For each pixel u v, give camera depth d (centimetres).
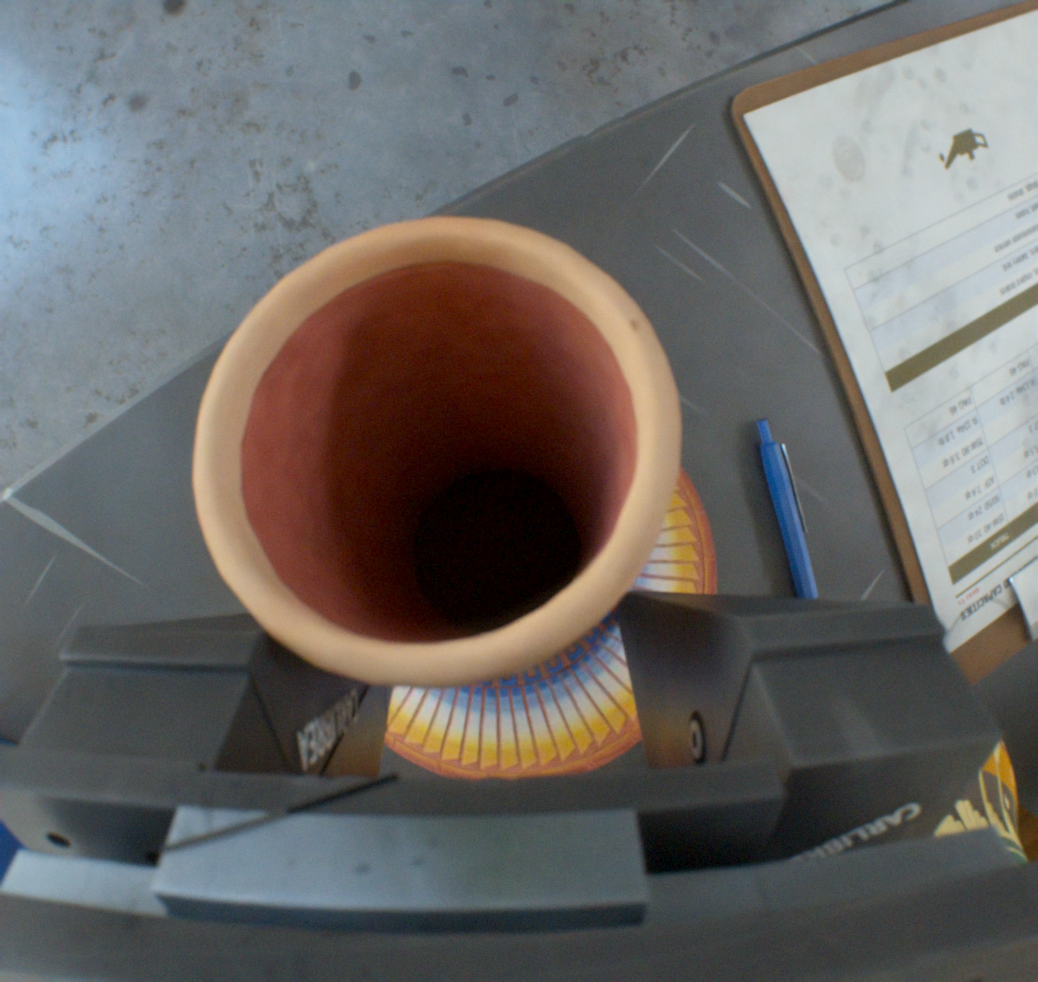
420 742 17.3
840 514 28.7
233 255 104.5
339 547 11.4
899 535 28.9
